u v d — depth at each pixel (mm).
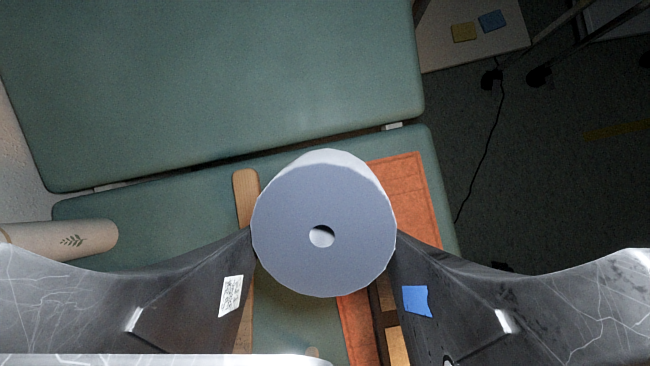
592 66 1052
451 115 1040
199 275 77
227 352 103
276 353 385
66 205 401
